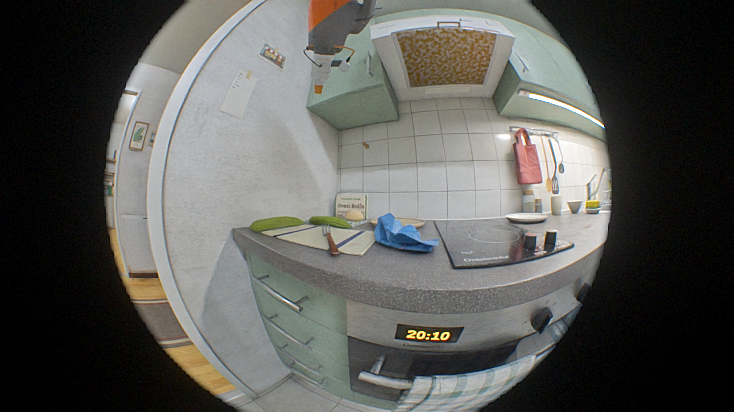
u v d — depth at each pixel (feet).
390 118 2.515
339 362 0.671
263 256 0.847
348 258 0.778
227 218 1.103
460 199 2.027
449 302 0.384
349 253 0.847
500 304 0.280
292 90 1.848
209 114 0.858
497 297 0.297
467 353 0.292
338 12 0.590
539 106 0.945
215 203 0.996
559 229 0.443
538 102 0.891
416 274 0.556
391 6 1.813
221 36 0.566
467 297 0.357
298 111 2.012
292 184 1.960
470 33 0.764
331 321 0.731
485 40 0.749
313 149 2.370
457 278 0.456
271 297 1.016
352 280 0.558
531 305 0.203
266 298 1.059
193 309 0.466
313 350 0.786
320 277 0.628
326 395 0.670
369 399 0.450
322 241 1.064
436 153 2.243
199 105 0.730
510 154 1.640
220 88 0.888
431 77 1.769
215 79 0.796
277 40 1.350
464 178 2.020
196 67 0.509
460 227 1.350
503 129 1.693
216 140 0.982
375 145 2.718
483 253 0.595
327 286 0.608
